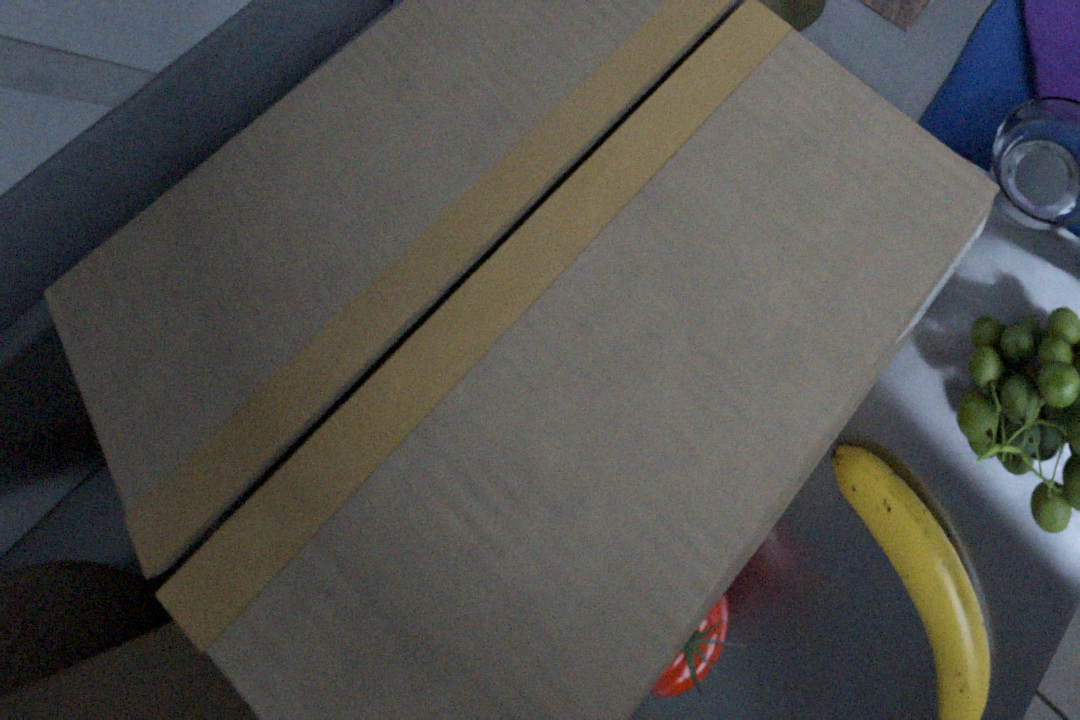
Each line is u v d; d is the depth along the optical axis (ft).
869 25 1.540
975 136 1.412
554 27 0.739
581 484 0.556
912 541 1.030
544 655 0.514
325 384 0.574
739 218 0.643
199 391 0.584
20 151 0.942
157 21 0.992
